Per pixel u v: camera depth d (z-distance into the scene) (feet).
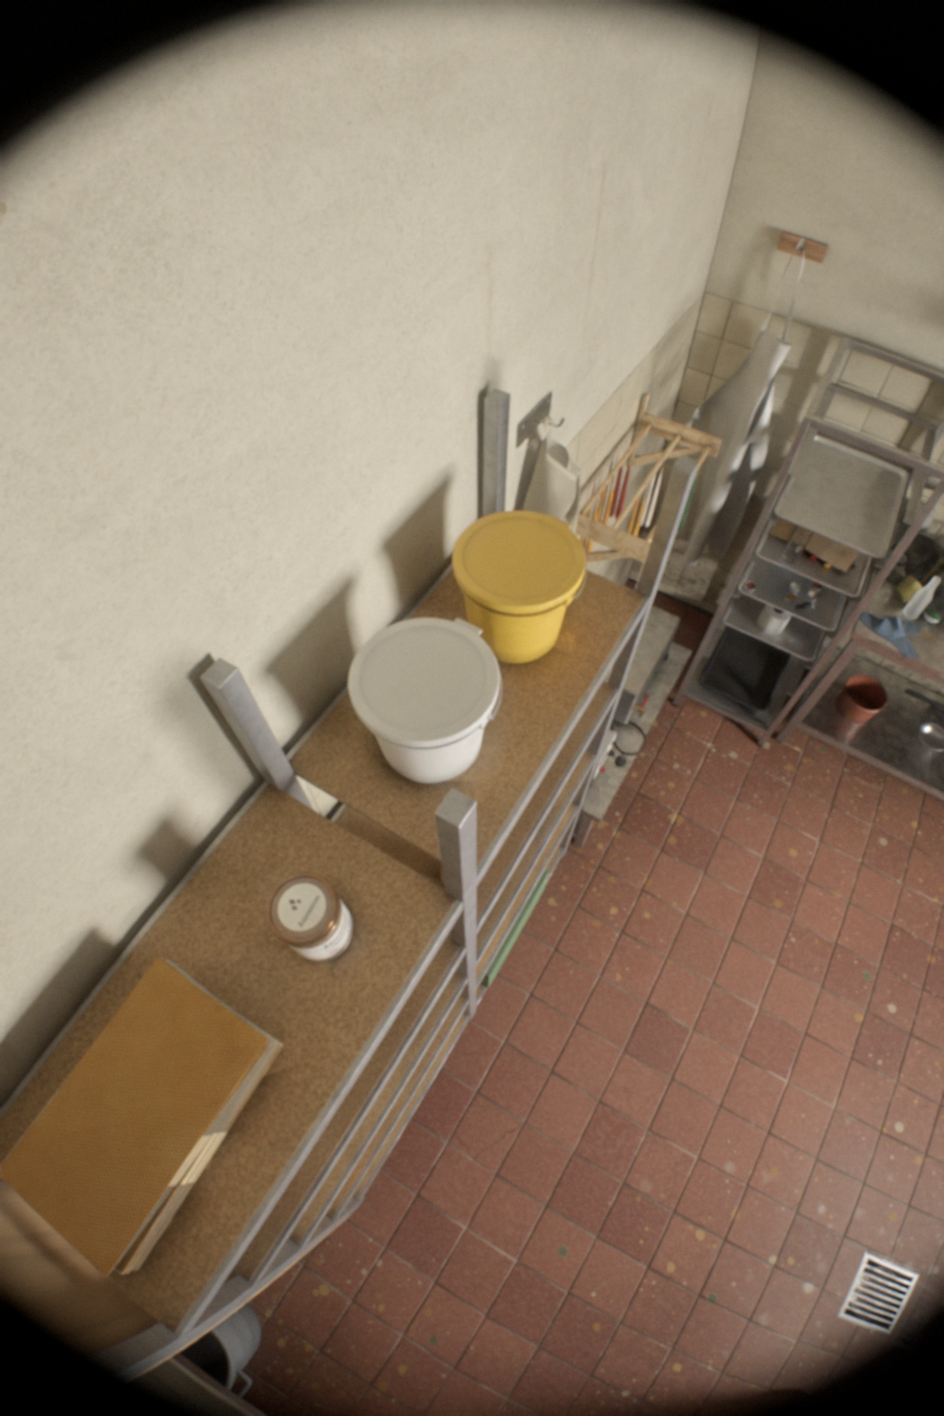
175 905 3.287
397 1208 6.843
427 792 3.629
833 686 9.746
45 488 1.837
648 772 9.709
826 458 7.591
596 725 5.165
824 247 6.260
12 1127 2.702
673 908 8.651
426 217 2.711
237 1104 2.717
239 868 3.395
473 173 2.819
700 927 8.517
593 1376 5.935
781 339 7.095
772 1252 6.543
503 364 3.992
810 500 7.171
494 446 4.120
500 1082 7.556
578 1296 6.376
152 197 1.657
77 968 2.972
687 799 9.482
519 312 3.849
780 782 9.628
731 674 10.136
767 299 7.057
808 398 7.671
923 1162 6.948
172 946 3.178
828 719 9.438
